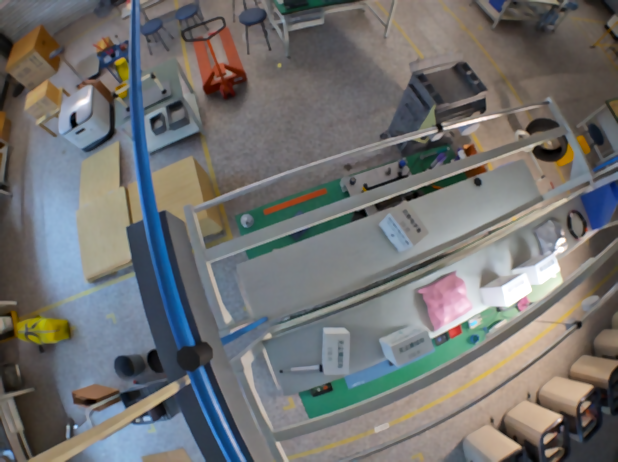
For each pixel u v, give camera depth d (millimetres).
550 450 1724
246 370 848
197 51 3305
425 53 3348
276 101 3174
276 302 1258
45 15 3324
